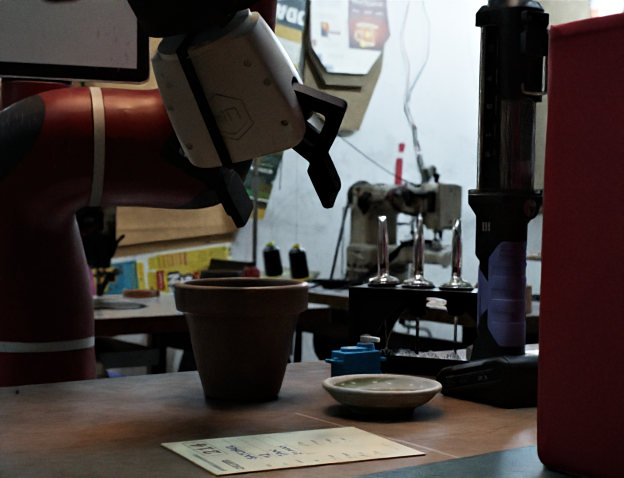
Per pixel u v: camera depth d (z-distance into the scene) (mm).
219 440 818
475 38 5112
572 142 723
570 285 725
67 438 827
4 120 1272
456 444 824
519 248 985
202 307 963
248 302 955
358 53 4704
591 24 709
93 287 4106
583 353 717
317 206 4658
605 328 702
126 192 1300
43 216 1305
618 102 692
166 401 980
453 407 972
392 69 4854
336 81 4647
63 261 1350
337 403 981
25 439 822
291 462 752
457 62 5058
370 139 4800
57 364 1343
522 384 978
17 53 1357
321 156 908
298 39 4529
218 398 988
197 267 4342
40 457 766
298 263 3608
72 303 1358
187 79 867
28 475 717
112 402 973
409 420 910
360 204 3689
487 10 991
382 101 4829
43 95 1288
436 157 5008
